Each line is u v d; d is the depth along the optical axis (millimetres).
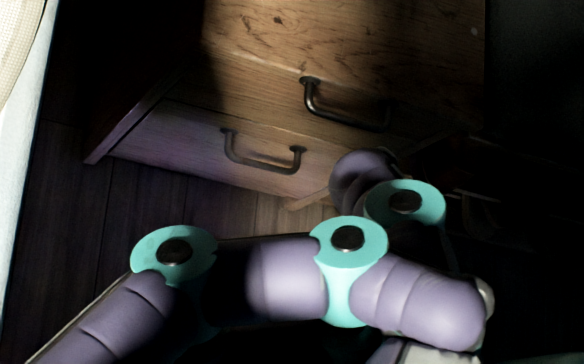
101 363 135
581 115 1036
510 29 1016
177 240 153
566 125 1021
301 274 149
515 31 1019
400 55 939
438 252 162
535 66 1020
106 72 1200
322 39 899
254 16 869
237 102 988
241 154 1141
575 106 1035
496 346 1468
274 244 152
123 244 1224
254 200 1330
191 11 896
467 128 971
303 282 149
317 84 891
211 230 1288
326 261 149
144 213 1248
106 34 1257
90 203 1217
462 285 143
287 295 149
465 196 1423
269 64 866
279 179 1221
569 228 1567
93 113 1219
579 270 1541
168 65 929
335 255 150
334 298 152
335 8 915
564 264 1559
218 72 920
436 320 141
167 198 1269
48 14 333
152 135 1104
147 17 1058
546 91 1019
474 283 145
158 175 1271
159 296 144
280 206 1347
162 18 994
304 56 884
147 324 141
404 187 177
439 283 143
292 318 153
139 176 1257
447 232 1416
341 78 898
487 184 1243
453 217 1419
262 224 1327
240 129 1062
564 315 1550
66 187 1207
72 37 1259
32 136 322
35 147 1200
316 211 1373
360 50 917
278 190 1266
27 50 324
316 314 152
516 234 1470
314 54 890
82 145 1230
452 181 1140
